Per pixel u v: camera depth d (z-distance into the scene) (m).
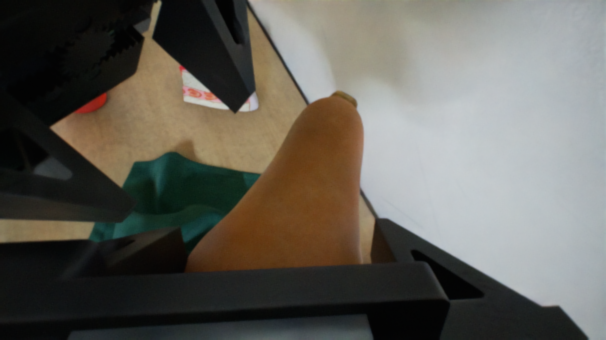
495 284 0.078
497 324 0.068
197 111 0.452
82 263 0.052
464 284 0.080
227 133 0.445
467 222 0.319
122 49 0.121
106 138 0.394
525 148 0.255
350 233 0.108
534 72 0.237
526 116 0.248
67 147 0.085
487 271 0.312
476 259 0.320
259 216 0.102
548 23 0.222
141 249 0.073
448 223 0.340
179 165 0.384
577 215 0.234
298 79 0.548
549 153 0.241
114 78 0.134
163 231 0.093
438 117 0.319
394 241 0.093
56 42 0.089
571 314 0.254
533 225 0.263
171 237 0.092
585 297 0.243
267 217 0.101
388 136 0.388
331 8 0.425
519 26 0.238
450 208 0.333
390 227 0.099
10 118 0.079
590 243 0.231
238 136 0.447
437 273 0.086
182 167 0.387
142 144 0.402
